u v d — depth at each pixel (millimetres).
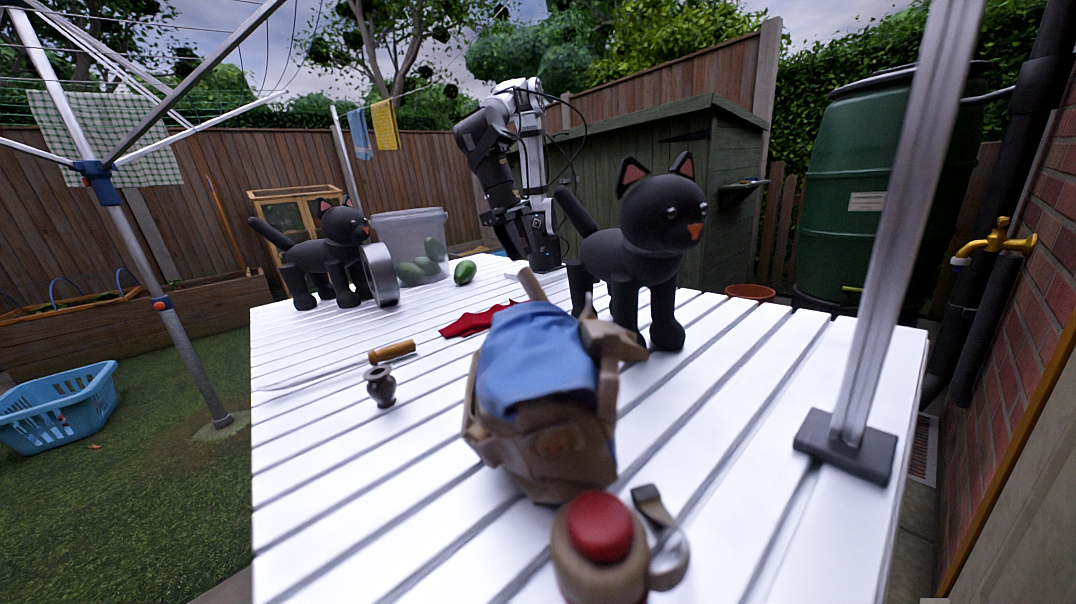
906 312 1462
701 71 2536
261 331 713
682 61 2632
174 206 3147
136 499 1286
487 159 545
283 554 245
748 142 2155
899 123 1253
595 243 486
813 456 277
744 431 317
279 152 3573
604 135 2267
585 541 182
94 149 1634
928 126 198
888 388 349
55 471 1482
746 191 2203
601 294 716
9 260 2613
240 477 1344
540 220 834
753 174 2319
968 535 680
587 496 207
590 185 2479
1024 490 531
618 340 229
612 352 237
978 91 1184
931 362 1202
